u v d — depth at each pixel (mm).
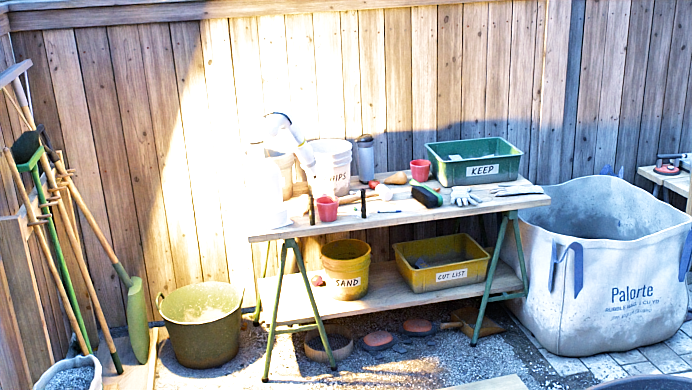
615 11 3725
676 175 3909
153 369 3321
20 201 2985
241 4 3261
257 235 2967
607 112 3928
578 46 3748
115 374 3345
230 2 3246
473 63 3643
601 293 3191
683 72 3949
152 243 3584
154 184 3479
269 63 3402
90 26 3147
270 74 3421
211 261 3694
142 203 3499
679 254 3268
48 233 3386
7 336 2623
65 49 3169
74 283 3460
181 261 3655
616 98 3910
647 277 3228
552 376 3237
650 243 3175
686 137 4108
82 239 3493
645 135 4039
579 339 3287
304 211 3146
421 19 3498
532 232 3397
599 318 3239
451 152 3668
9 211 2822
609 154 4027
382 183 3514
